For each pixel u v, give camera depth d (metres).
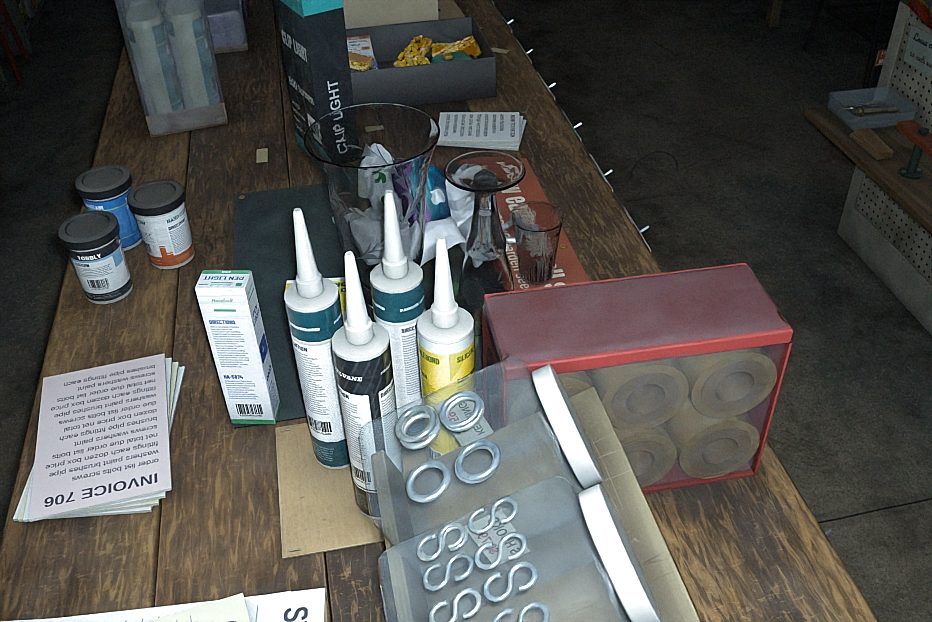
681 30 4.249
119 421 0.978
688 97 3.695
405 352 0.868
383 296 0.827
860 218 2.765
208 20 1.755
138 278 1.209
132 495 0.897
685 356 0.790
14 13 4.115
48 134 3.596
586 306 0.826
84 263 1.121
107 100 3.824
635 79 3.839
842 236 2.880
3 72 3.784
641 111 3.606
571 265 1.204
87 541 0.873
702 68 3.912
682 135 3.443
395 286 0.821
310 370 0.849
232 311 0.887
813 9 4.431
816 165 3.247
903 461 2.152
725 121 3.525
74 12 4.672
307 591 0.731
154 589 0.835
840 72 3.856
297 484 0.922
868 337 2.508
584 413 0.772
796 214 3.000
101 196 1.193
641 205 3.065
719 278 0.854
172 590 0.828
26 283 2.810
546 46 4.135
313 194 1.361
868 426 2.245
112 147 1.501
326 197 1.354
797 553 0.842
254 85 1.673
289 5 1.292
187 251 1.224
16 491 0.925
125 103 1.631
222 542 0.869
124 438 0.958
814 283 2.705
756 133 3.443
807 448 2.195
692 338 0.788
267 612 0.711
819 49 4.049
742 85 3.773
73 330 1.127
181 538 0.874
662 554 0.652
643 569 0.650
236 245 1.261
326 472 0.933
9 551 0.865
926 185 2.187
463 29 1.721
